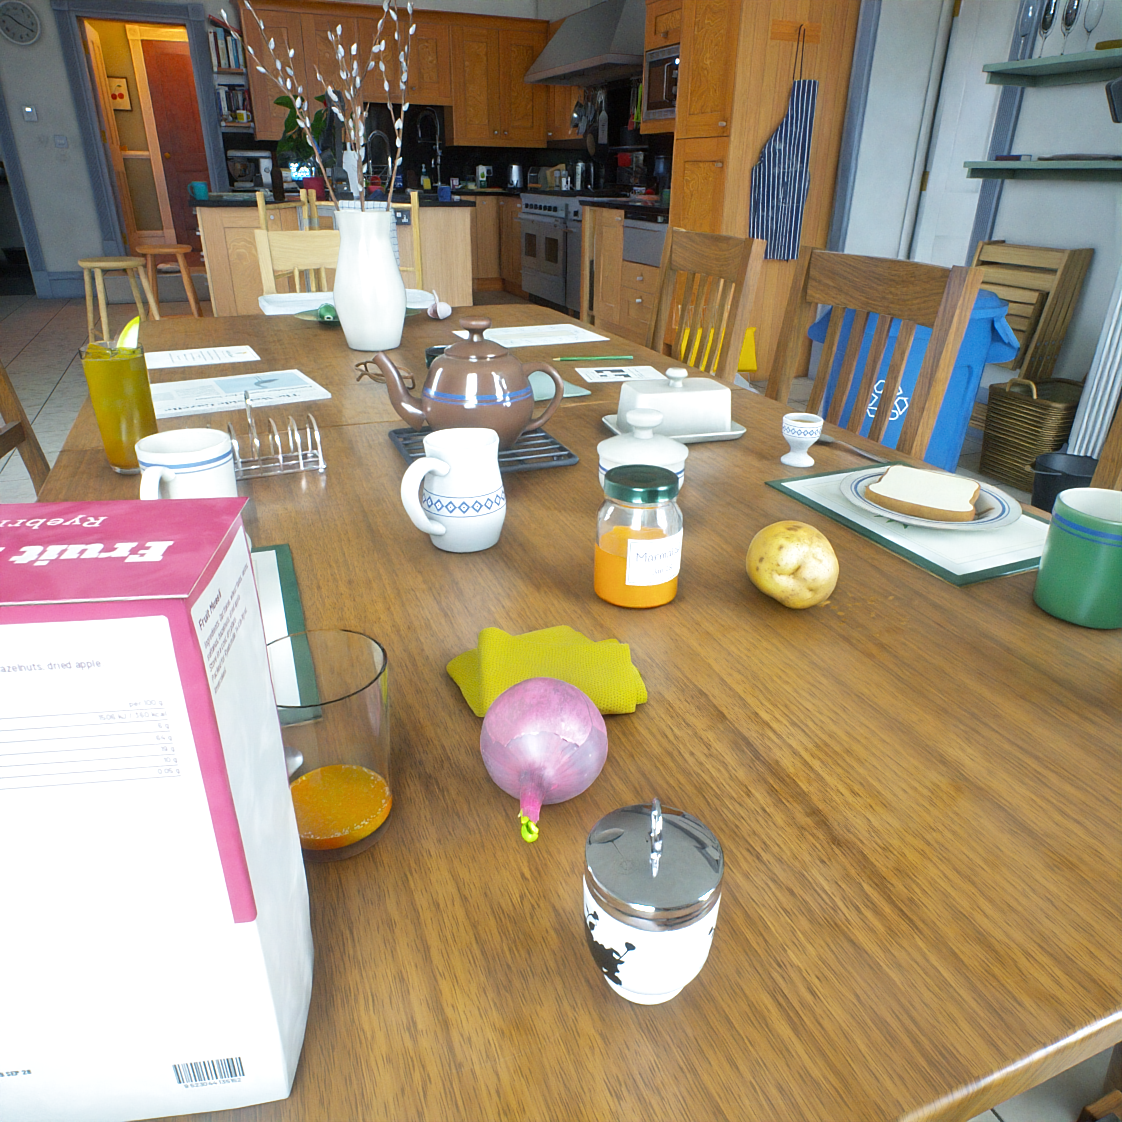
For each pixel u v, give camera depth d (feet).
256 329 6.050
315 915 1.325
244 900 0.901
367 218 5.044
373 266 5.153
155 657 0.762
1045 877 1.422
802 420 3.454
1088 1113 2.078
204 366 4.914
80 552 0.811
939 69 13.843
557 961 1.255
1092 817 1.558
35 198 22.552
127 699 0.776
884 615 2.262
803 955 1.272
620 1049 1.131
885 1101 1.073
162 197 28.248
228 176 24.017
